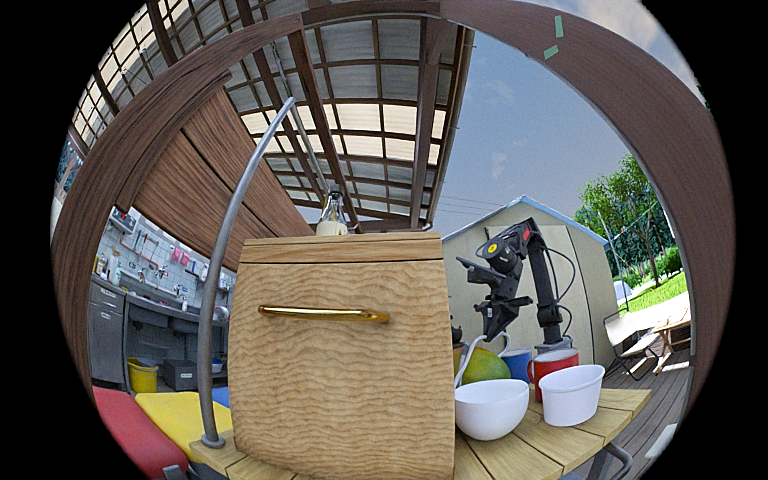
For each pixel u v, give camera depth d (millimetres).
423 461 102
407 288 172
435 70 1209
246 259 187
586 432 77
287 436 109
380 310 165
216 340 1945
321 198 3556
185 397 294
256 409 119
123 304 489
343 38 1277
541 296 546
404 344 152
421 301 167
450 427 117
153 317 791
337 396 132
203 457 51
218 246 176
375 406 128
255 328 155
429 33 929
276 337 153
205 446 66
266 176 426
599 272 1507
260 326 156
